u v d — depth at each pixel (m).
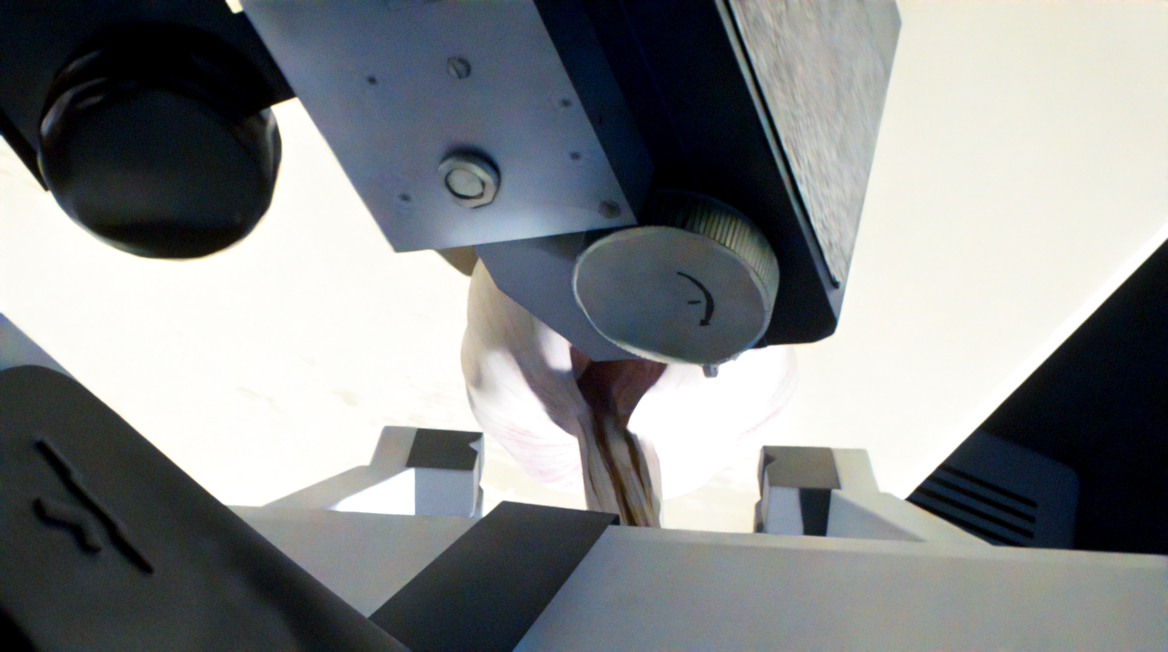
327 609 0.080
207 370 0.355
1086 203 0.250
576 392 0.259
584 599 0.172
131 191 0.202
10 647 0.063
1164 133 0.236
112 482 0.075
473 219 0.193
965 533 0.204
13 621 0.063
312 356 0.339
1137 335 1.493
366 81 0.181
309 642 0.079
